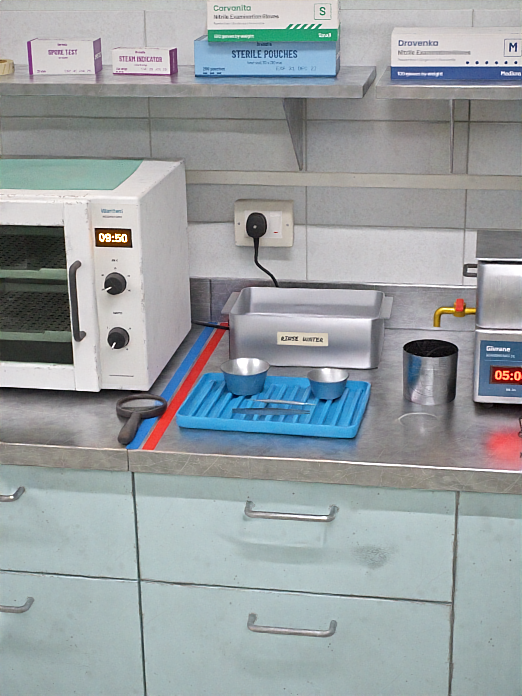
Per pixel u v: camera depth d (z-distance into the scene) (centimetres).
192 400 209.4
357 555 195.0
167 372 224.5
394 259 241.5
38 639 210.4
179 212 229.1
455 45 208.4
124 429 196.1
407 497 190.3
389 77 214.6
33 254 225.4
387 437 195.9
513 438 194.7
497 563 191.4
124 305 208.0
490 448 191.3
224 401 207.9
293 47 215.4
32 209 202.6
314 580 197.7
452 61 209.3
